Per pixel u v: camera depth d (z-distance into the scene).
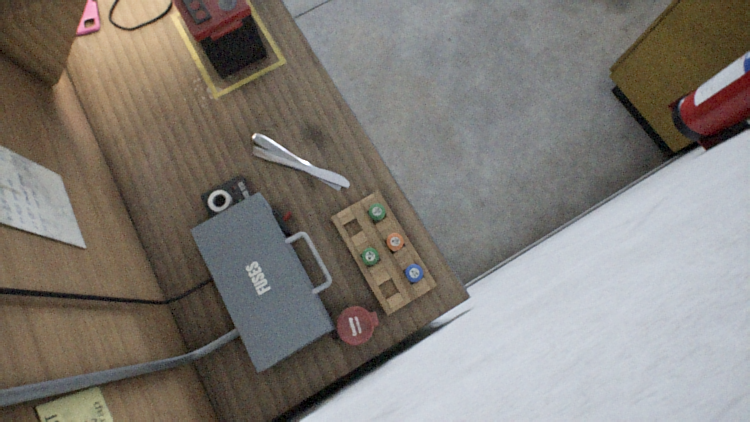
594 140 1.846
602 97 1.901
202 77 0.950
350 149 0.893
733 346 0.158
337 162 0.886
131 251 0.789
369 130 1.889
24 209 0.557
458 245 1.739
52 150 0.712
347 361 0.780
